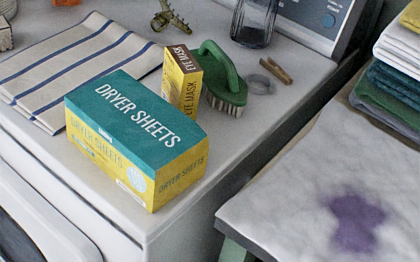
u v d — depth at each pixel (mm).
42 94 679
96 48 786
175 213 571
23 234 759
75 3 897
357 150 716
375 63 786
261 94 763
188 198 586
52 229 658
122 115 566
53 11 874
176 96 659
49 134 628
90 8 898
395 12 966
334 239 582
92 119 553
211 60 756
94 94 587
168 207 568
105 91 595
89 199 581
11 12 823
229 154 651
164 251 609
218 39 872
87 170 592
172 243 618
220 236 801
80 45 787
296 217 599
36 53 751
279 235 575
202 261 791
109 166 576
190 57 651
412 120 741
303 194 630
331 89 931
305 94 787
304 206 616
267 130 708
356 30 860
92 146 584
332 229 594
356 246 576
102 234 622
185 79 631
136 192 558
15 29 811
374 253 571
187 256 704
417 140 745
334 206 625
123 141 533
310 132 730
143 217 551
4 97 665
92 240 657
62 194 644
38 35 805
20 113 650
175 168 539
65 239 648
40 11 869
